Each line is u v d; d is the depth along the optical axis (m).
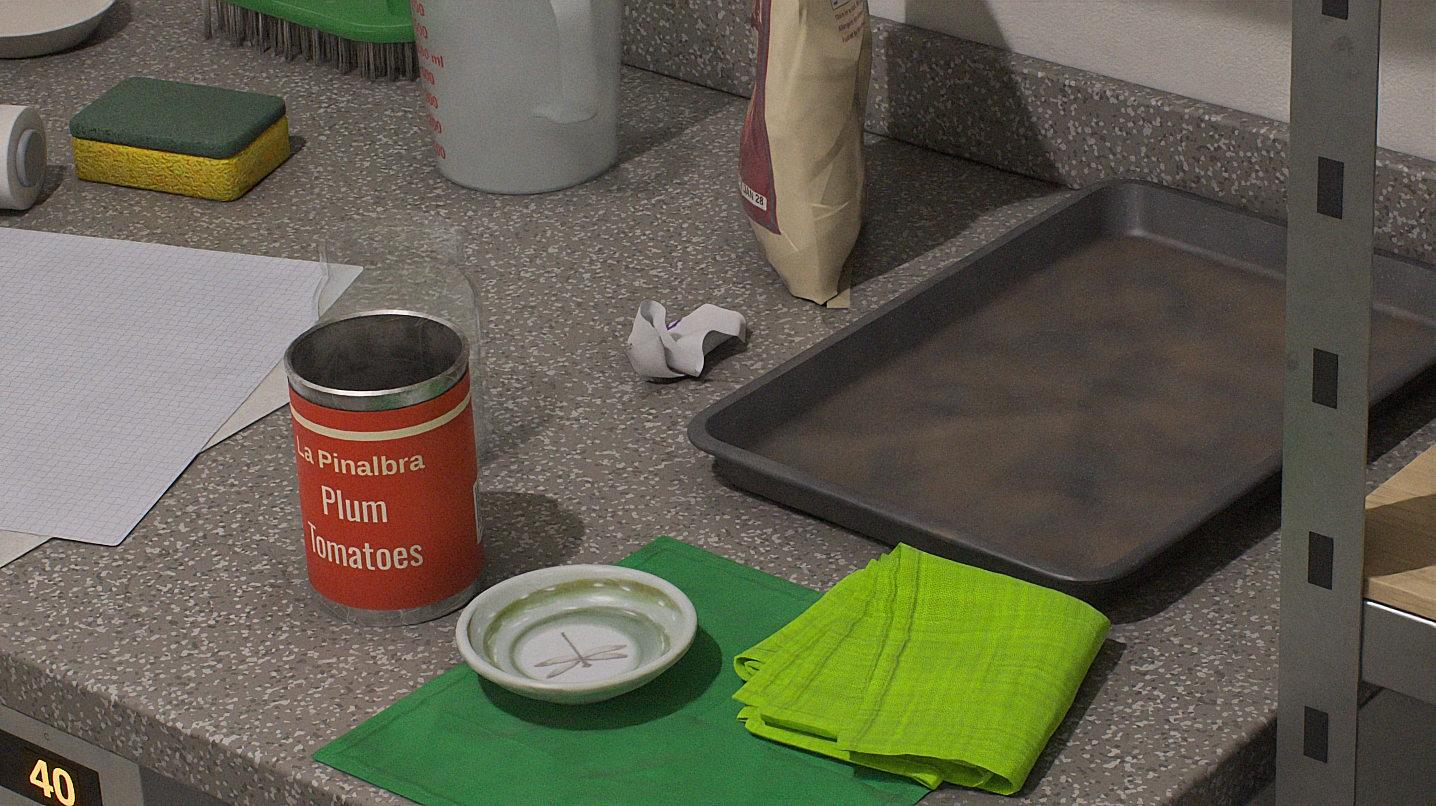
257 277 2.031
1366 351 1.499
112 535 1.812
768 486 1.809
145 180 2.122
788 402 1.870
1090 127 2.057
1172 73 2.036
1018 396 1.889
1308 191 1.487
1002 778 1.613
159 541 1.808
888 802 1.605
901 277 2.004
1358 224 1.479
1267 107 2.008
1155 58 2.038
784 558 1.773
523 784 1.626
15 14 2.325
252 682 1.702
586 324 1.974
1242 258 1.993
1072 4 2.057
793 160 1.954
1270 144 1.993
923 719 1.625
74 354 1.964
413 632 1.732
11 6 2.335
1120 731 1.644
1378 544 1.566
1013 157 2.096
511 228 2.070
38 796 1.845
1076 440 1.850
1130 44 2.045
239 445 1.882
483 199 2.101
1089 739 1.640
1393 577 1.544
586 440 1.873
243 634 1.736
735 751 1.640
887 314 1.915
